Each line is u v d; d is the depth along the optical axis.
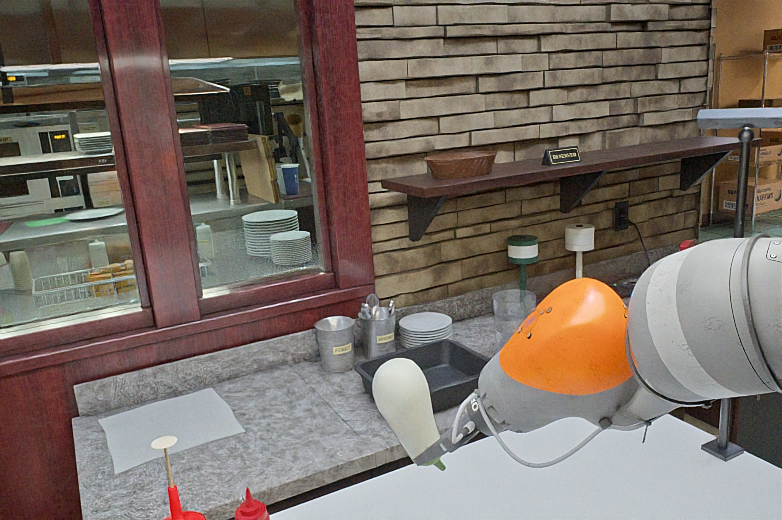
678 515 1.204
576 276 2.335
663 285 0.565
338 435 1.564
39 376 1.694
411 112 2.060
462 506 1.270
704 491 1.267
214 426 1.644
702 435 1.459
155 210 1.739
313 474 1.418
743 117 1.199
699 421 2.309
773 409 2.294
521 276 2.207
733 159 6.874
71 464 1.777
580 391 0.700
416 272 2.174
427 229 2.194
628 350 0.629
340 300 2.051
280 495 1.390
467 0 2.093
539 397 0.730
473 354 1.792
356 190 2.002
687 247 2.081
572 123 2.370
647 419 0.709
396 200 2.109
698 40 2.596
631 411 0.720
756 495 1.246
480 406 0.808
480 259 2.305
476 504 1.273
